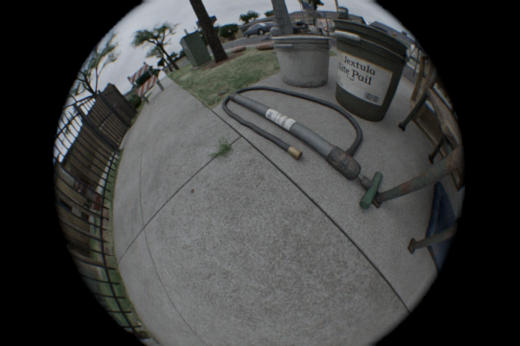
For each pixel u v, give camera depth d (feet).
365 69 0.656
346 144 1.100
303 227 0.886
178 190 1.382
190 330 0.462
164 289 0.786
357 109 1.139
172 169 1.577
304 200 0.980
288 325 0.481
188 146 1.703
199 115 2.078
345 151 0.977
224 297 0.718
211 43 3.893
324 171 1.043
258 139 1.396
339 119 1.266
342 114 1.264
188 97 2.940
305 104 1.511
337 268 0.656
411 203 0.598
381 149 0.955
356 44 0.494
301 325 0.453
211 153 1.487
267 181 1.139
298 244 0.835
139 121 4.608
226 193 1.184
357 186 0.896
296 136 1.208
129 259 1.040
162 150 1.931
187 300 0.712
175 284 0.816
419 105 0.449
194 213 1.168
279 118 1.278
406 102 1.101
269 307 0.619
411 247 0.388
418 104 0.459
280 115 1.281
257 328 0.504
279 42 1.168
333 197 0.923
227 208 1.111
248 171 1.235
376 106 0.917
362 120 1.180
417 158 0.715
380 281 0.428
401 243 0.499
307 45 1.033
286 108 1.548
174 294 0.749
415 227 0.471
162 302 0.673
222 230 1.025
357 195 0.864
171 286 0.804
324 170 1.047
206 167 1.403
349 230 0.766
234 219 1.049
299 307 0.567
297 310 0.555
